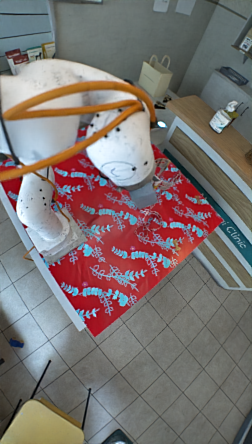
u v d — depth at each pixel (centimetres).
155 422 106.4
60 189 67.2
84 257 59.6
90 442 93.7
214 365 131.0
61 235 51.9
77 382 109.4
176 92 245.4
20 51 80.4
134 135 14.9
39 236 50.6
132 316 135.2
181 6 114.9
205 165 92.2
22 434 61.4
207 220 75.9
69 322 124.5
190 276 157.2
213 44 158.6
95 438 95.3
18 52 79.6
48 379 106.1
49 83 12.1
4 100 10.6
